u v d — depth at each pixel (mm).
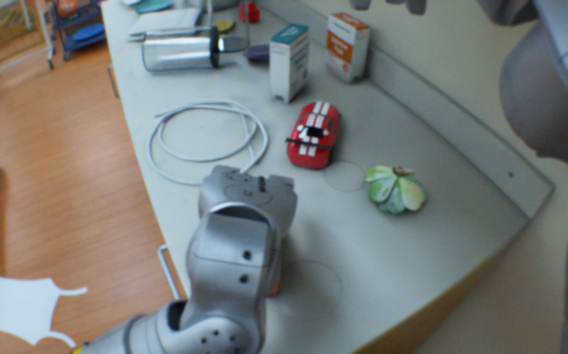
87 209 1589
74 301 1246
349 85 757
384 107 703
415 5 305
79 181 1718
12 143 1948
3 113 2217
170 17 981
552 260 494
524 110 138
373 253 466
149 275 1366
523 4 125
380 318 401
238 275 198
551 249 493
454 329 807
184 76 777
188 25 925
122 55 873
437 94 617
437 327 824
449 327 825
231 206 245
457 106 588
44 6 4435
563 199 450
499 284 631
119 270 1371
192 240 214
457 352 816
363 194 539
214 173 324
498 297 641
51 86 2453
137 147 605
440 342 879
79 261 1382
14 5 2217
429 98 639
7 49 2428
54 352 1075
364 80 776
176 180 544
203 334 207
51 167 1789
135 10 1100
